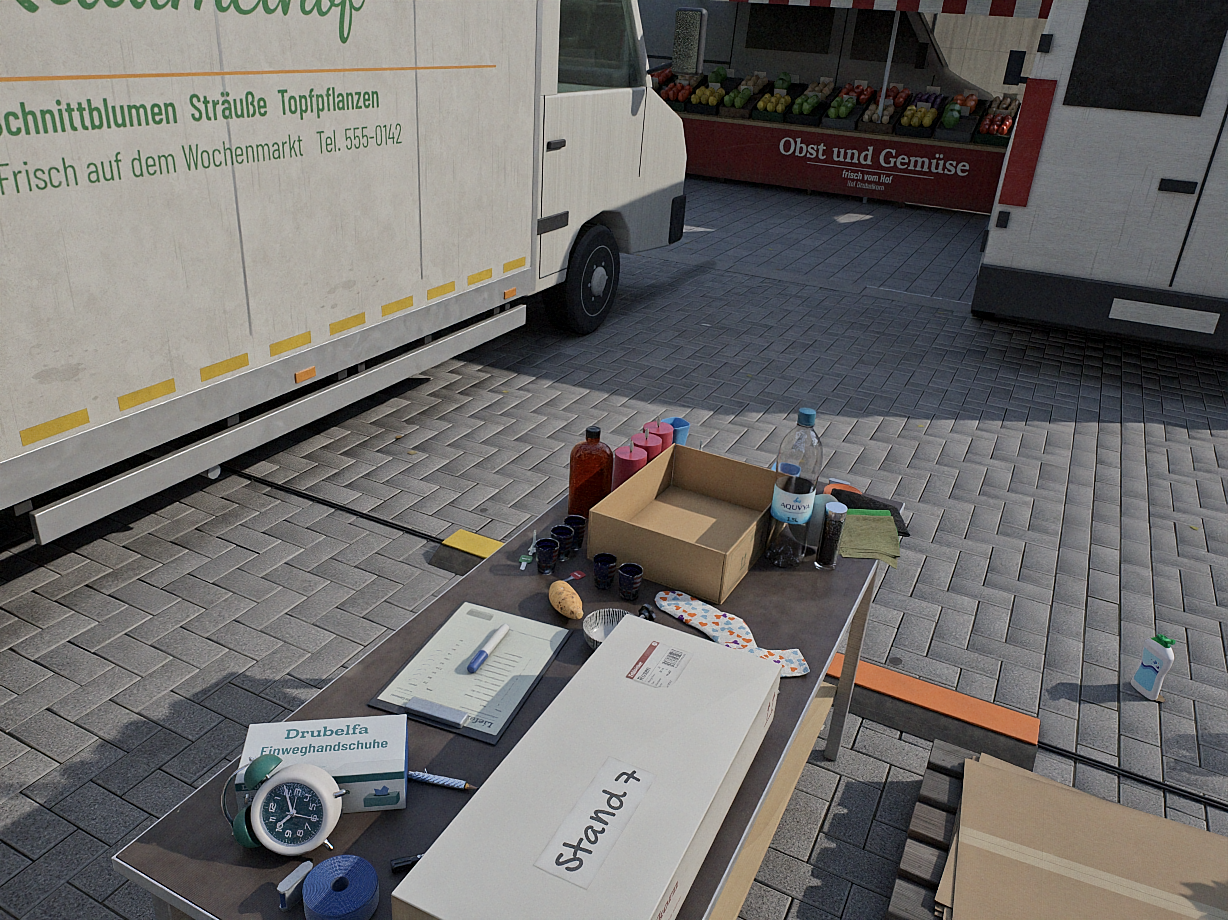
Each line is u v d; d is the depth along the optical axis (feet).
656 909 3.365
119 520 11.292
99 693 8.521
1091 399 17.191
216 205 9.525
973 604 10.728
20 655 8.958
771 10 40.902
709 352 18.342
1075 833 6.979
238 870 3.892
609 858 3.542
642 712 4.297
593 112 16.585
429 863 3.473
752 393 16.443
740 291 22.661
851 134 34.537
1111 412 16.665
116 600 9.828
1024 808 7.176
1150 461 14.772
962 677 9.489
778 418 15.507
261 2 9.413
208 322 9.796
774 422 15.299
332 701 4.859
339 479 12.584
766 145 36.078
